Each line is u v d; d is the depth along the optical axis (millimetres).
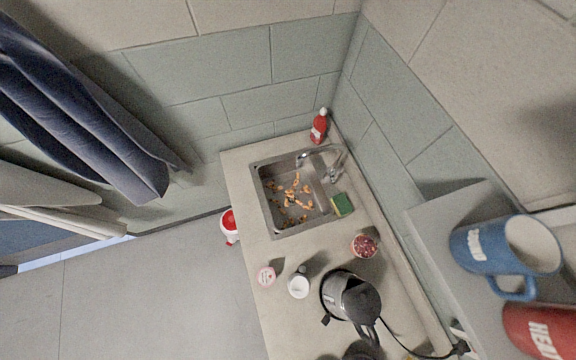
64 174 789
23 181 640
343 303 550
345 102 839
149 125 723
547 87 286
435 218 348
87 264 1555
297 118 971
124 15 438
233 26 532
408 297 755
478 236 277
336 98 901
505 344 273
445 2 381
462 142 431
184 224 1718
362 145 811
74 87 476
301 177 1112
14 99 400
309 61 708
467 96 395
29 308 1412
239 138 961
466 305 293
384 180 738
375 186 805
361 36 633
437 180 520
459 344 512
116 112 529
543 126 302
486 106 369
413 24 458
